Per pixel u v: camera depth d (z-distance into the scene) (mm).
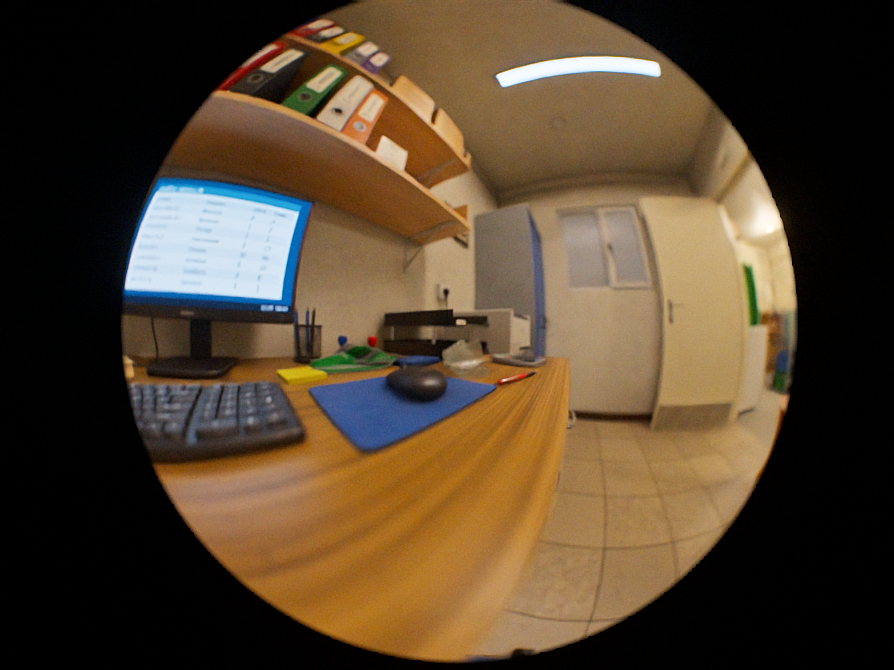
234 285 196
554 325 1653
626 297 1282
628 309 1271
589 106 610
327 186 418
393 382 243
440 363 519
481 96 760
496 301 1330
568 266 1635
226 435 52
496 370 432
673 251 851
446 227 764
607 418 1295
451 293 1179
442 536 51
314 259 501
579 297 1529
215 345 234
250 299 226
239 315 207
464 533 53
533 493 76
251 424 73
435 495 79
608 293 1378
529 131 1052
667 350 914
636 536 214
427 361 463
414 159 720
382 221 686
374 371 379
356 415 162
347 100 224
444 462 111
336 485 71
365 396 218
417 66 473
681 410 752
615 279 1342
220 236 153
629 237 1242
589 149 1058
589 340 1468
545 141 1126
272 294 266
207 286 144
